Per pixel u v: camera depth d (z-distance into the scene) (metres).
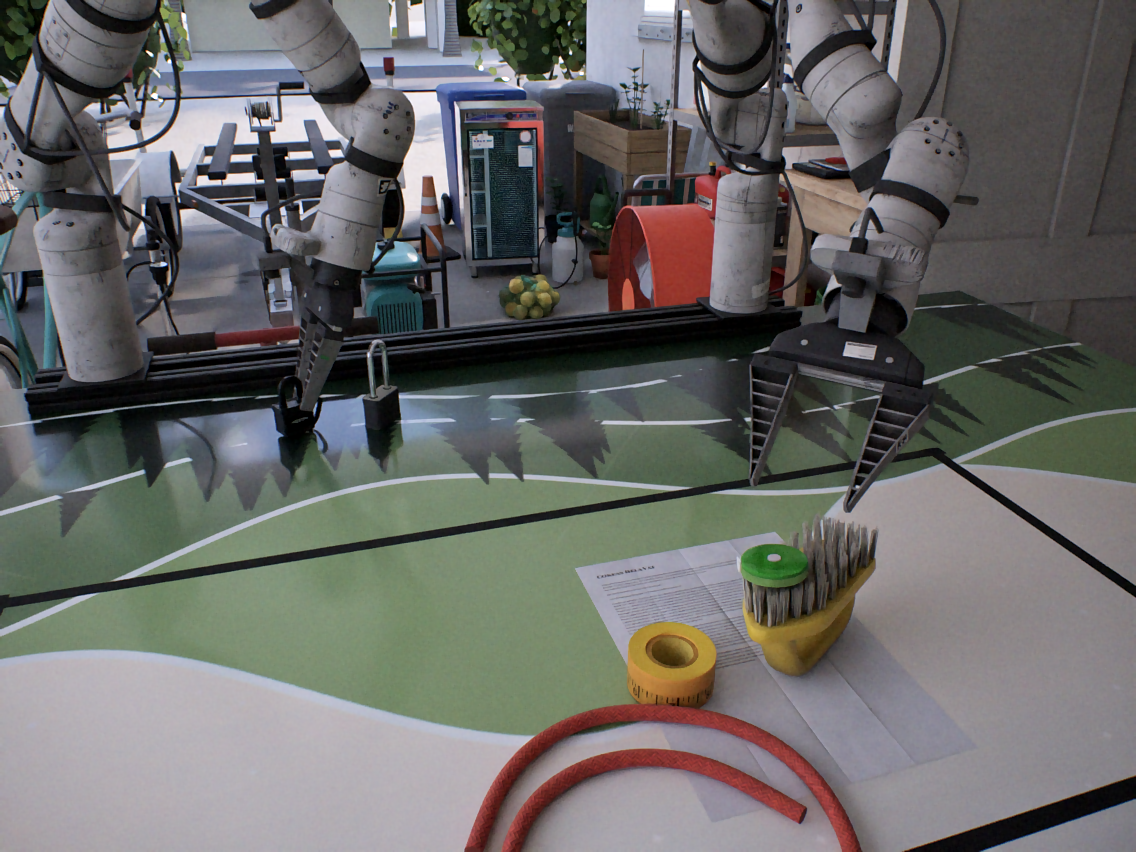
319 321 1.036
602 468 1.008
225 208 4.227
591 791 0.598
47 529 0.887
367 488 0.965
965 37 1.667
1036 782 0.604
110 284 1.106
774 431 0.719
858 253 0.679
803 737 0.641
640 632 0.698
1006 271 1.879
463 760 0.622
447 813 0.581
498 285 4.643
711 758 0.624
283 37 0.899
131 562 0.836
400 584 0.808
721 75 1.091
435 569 0.829
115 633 0.743
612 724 0.653
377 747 0.632
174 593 0.793
